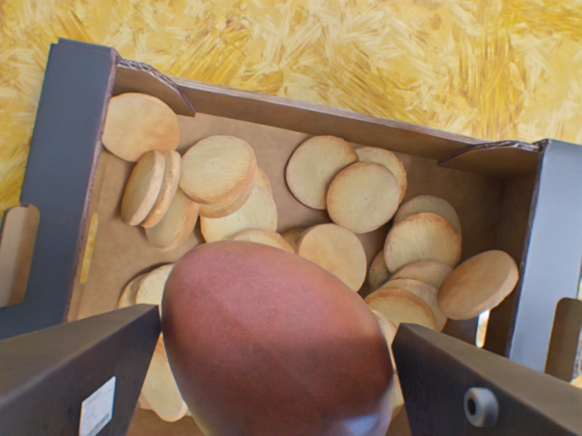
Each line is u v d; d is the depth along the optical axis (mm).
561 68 405
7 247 254
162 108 332
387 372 105
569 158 284
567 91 405
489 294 282
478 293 293
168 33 384
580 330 270
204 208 335
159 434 336
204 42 386
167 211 343
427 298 340
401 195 380
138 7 383
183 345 100
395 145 367
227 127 381
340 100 393
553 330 295
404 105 396
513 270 285
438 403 85
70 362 60
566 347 280
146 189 317
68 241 266
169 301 107
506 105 401
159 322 112
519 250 353
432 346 91
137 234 376
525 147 291
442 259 354
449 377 81
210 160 328
